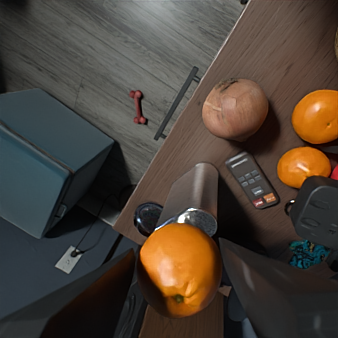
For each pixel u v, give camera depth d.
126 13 0.784
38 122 0.811
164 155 0.338
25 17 0.875
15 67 0.995
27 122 0.778
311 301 0.059
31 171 0.712
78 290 0.085
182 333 0.454
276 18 0.225
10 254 0.866
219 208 0.364
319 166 0.247
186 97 0.882
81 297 0.083
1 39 0.944
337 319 0.056
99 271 0.104
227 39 0.244
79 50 0.889
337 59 0.224
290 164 0.260
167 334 0.433
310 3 0.213
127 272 0.124
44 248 0.947
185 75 0.842
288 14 0.221
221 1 0.705
